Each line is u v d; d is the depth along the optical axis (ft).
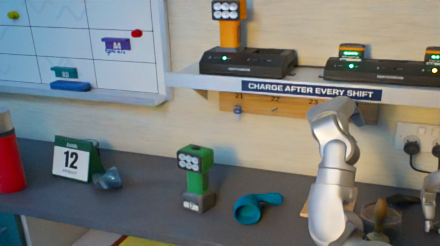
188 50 4.359
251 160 4.619
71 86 4.684
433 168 4.044
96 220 3.762
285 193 4.131
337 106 2.781
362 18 3.737
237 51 3.816
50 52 4.830
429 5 3.543
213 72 3.783
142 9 4.285
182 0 4.178
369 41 3.791
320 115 2.758
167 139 4.853
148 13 4.282
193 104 4.578
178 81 3.753
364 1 3.681
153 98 4.380
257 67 3.640
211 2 3.700
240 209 3.767
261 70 3.639
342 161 2.464
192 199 3.798
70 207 3.966
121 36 4.474
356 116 3.088
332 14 3.801
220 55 3.797
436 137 3.895
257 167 4.629
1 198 4.138
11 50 4.990
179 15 4.246
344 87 3.324
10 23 4.849
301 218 3.736
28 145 5.301
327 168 2.481
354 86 3.298
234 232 3.564
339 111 2.745
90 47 4.642
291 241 3.440
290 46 4.023
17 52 4.974
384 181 4.242
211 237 3.506
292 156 4.450
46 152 5.100
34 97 5.224
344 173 2.451
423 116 3.892
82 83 4.715
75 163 4.405
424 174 4.092
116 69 4.646
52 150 5.150
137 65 4.546
